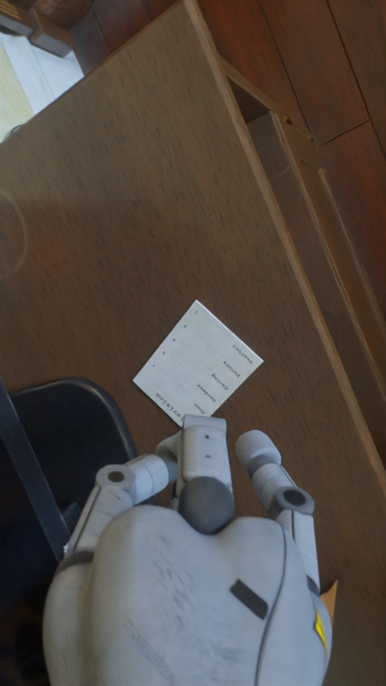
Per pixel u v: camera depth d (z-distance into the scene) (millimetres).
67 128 372
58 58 1037
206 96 323
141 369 412
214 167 335
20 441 409
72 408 439
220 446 198
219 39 973
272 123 554
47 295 429
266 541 154
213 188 340
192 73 322
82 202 386
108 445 434
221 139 327
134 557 144
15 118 875
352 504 369
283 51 933
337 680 426
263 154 568
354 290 740
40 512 409
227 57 977
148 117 343
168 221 361
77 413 438
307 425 365
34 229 413
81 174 379
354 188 954
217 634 135
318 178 810
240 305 358
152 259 376
